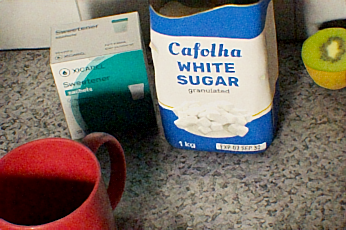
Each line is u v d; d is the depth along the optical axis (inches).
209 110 26.44
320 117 28.47
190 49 24.95
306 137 27.90
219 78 25.46
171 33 24.71
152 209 26.58
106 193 23.23
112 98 28.17
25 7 31.77
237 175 27.12
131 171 27.85
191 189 26.96
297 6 30.41
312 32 31.14
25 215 25.17
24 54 32.97
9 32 32.70
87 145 24.17
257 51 24.64
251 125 26.59
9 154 23.65
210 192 26.77
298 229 25.30
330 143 27.58
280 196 26.28
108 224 23.38
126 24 27.91
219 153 27.90
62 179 24.94
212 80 25.57
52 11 31.77
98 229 22.84
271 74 26.18
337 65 27.99
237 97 25.85
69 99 28.01
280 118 28.68
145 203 26.80
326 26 30.88
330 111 28.61
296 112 28.78
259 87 25.59
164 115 27.18
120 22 28.03
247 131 26.77
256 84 25.46
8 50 33.76
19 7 31.81
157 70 25.96
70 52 27.26
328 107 28.75
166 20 24.45
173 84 26.01
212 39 24.55
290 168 27.04
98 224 22.77
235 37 24.29
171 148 28.35
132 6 31.21
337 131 27.91
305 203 25.96
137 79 27.73
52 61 27.05
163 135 28.83
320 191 26.22
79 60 26.97
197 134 27.31
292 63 30.57
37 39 32.79
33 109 30.63
